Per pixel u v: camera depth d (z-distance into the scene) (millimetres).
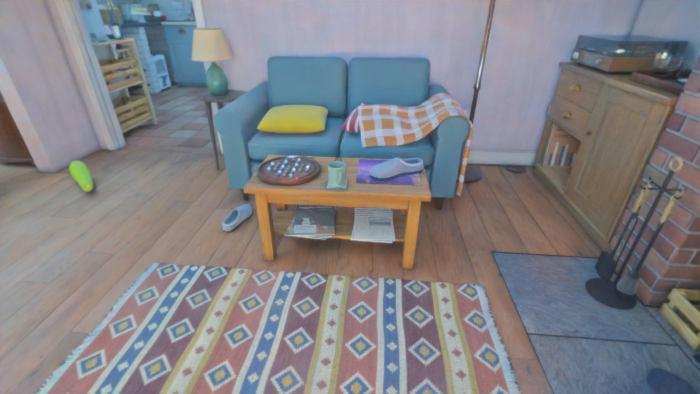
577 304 1517
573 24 2318
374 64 2259
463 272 1694
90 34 3094
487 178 2600
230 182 2173
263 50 2575
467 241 1915
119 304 1508
